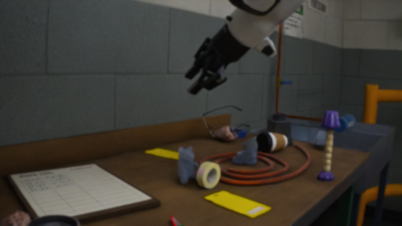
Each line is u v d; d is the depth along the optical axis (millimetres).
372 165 1247
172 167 904
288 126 1205
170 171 869
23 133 794
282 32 1826
